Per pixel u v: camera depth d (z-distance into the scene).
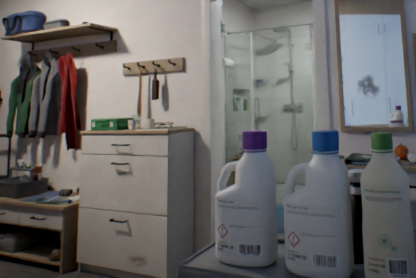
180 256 2.382
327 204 0.687
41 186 2.990
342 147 2.213
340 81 2.241
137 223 2.386
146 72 2.837
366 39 2.217
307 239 0.693
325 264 0.675
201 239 2.498
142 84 2.865
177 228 2.377
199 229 2.526
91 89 3.070
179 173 2.438
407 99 2.081
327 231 0.681
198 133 2.617
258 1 5.189
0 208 2.829
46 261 2.592
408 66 2.110
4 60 3.562
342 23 2.286
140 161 2.434
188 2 2.783
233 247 0.752
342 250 0.675
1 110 3.494
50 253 2.732
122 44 2.993
